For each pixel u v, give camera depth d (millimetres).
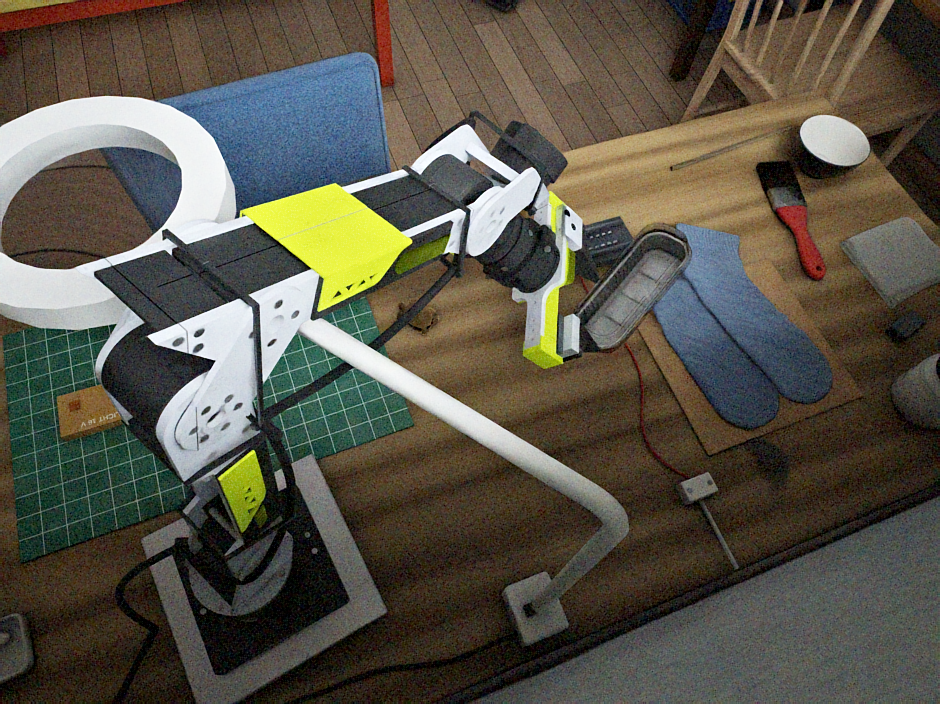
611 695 254
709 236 945
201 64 2170
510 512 745
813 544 943
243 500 439
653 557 731
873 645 150
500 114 2144
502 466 771
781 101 1103
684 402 821
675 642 358
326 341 395
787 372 840
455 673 664
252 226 360
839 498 777
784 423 815
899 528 505
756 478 783
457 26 2342
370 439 773
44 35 2190
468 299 878
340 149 1016
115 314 394
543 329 575
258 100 893
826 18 1752
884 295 922
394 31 2311
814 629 206
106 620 668
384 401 797
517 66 2261
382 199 427
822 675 142
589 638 1010
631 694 234
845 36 1720
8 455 741
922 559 264
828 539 891
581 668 461
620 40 2361
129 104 454
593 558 445
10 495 721
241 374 338
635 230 952
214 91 872
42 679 640
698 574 725
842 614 212
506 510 746
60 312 379
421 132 2084
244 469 410
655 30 2400
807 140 1029
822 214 989
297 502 700
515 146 507
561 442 789
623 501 759
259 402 360
